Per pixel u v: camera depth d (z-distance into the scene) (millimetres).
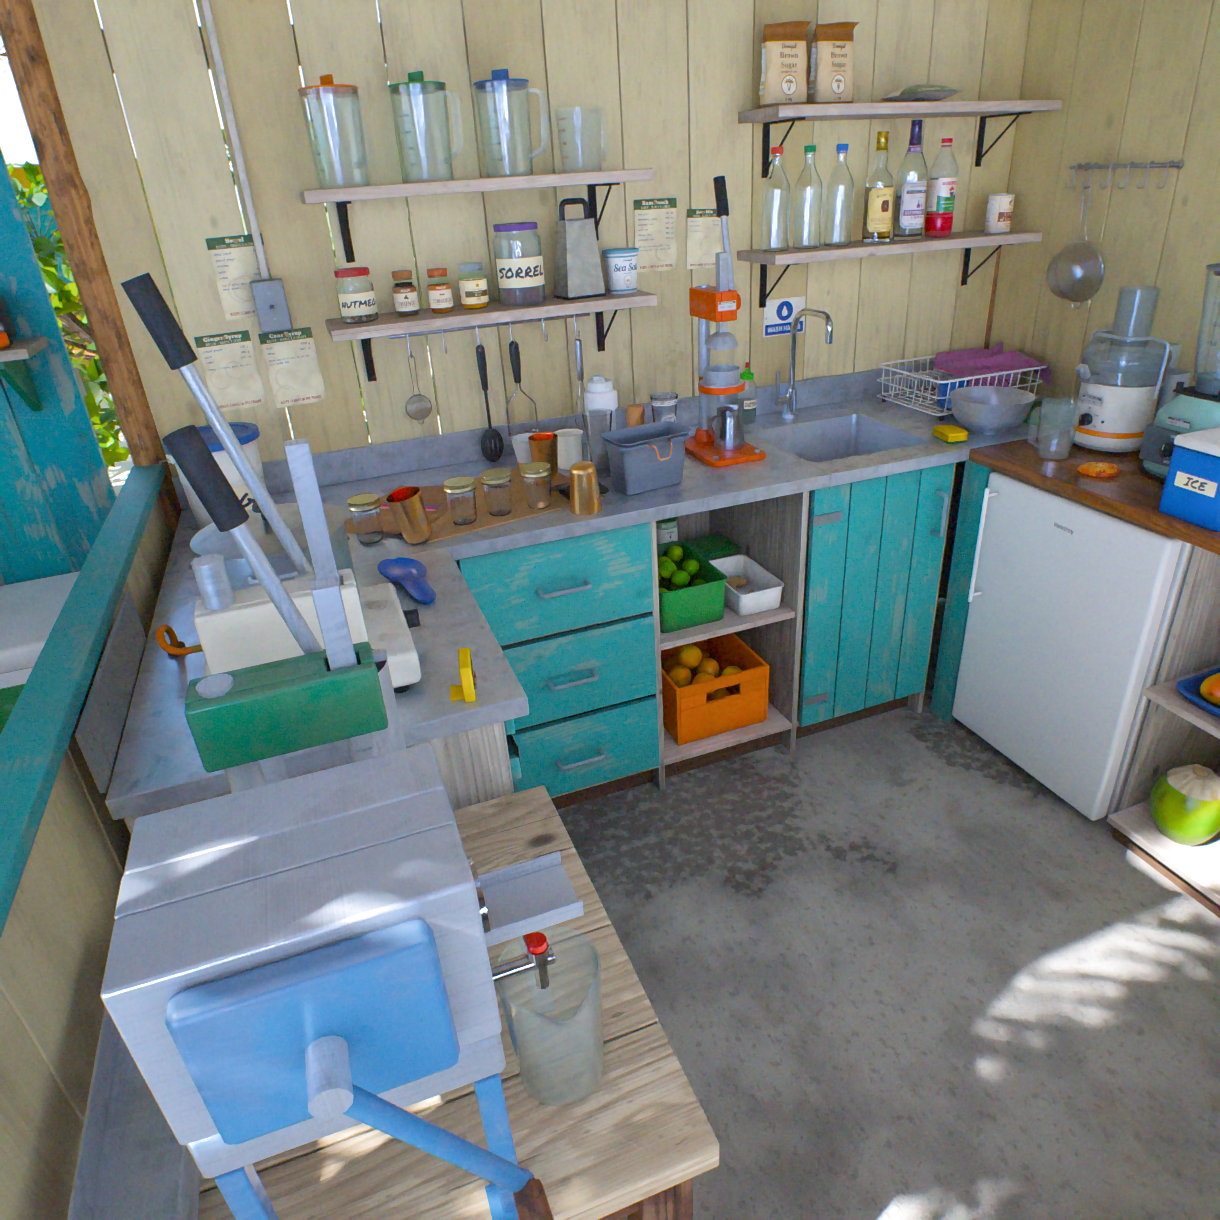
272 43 1855
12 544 2135
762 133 2328
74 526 2172
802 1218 1411
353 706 821
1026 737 2324
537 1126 835
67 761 1135
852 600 2369
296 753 1190
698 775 2491
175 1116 566
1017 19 2458
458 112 2044
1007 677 2345
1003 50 2483
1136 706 2008
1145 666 1950
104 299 1926
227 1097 539
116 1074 900
